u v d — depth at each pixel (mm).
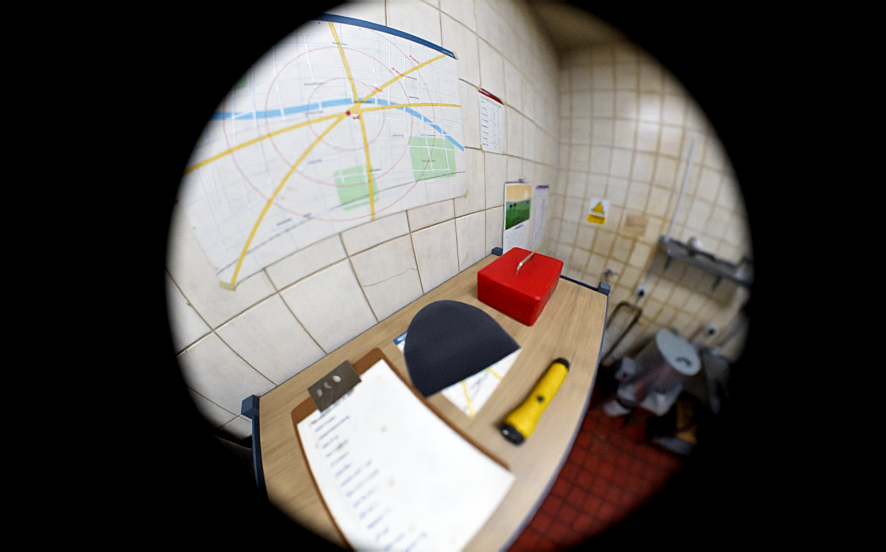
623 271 990
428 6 121
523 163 641
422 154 318
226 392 122
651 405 581
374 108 206
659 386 594
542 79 519
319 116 153
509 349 290
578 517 408
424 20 143
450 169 388
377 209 299
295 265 216
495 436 174
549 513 502
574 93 655
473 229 546
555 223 1269
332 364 272
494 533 69
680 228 571
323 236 240
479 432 181
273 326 202
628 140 602
